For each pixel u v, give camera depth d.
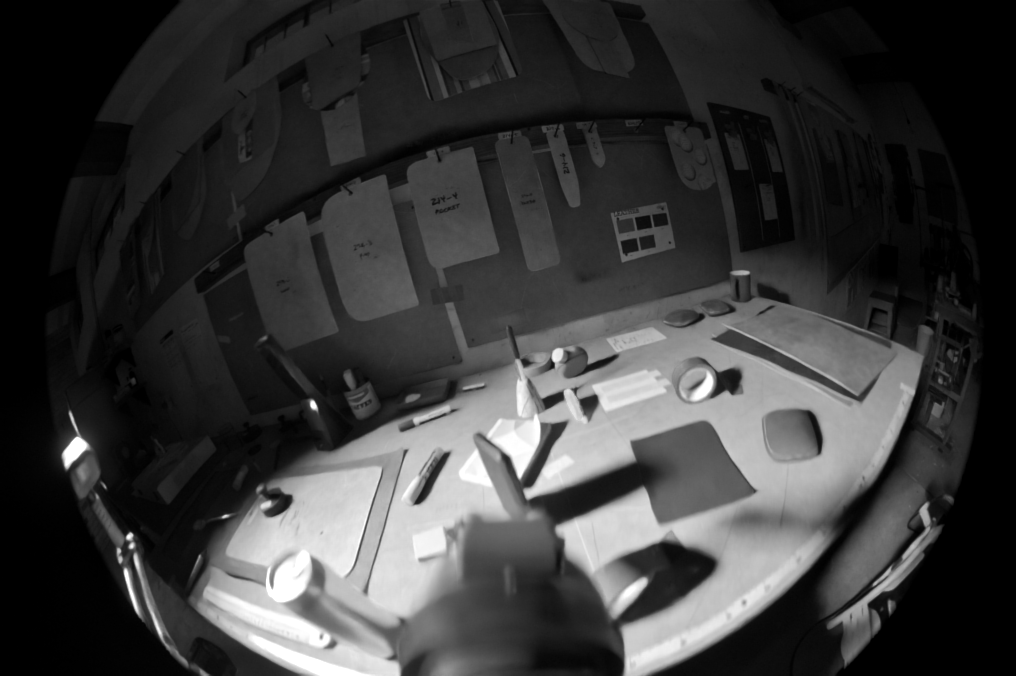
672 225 0.796
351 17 0.451
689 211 0.789
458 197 0.660
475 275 0.771
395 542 0.316
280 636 0.125
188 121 0.392
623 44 0.556
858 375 0.262
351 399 0.684
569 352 0.629
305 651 0.119
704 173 0.703
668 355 0.625
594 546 0.263
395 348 0.799
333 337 0.765
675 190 0.764
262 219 0.627
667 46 0.600
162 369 0.663
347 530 0.334
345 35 0.479
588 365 0.698
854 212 0.866
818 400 0.295
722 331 0.633
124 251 0.391
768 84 0.608
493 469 0.291
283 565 0.134
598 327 0.864
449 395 0.736
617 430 0.448
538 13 0.543
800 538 0.143
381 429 0.639
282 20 0.416
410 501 0.382
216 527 0.292
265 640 0.106
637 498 0.309
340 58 0.467
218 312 0.671
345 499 0.405
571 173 0.673
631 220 0.774
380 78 0.565
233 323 0.694
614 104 0.668
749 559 0.164
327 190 0.611
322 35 0.455
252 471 0.514
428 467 0.450
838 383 0.282
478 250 0.703
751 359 0.486
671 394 0.488
